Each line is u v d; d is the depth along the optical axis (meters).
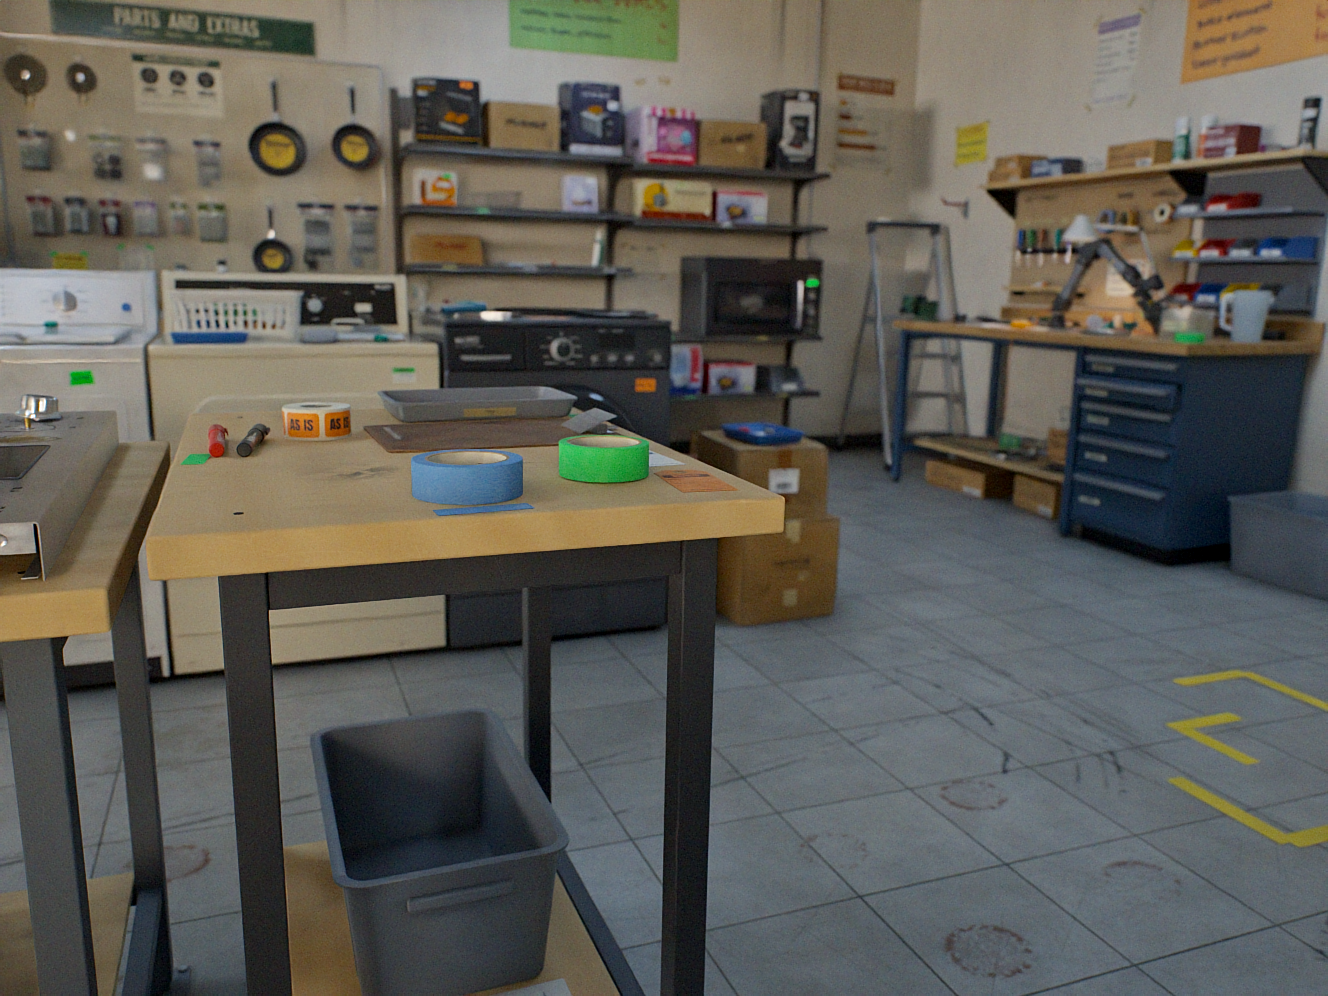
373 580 0.982
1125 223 5.217
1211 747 2.618
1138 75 5.120
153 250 5.377
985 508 5.337
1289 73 4.389
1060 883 2.012
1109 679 3.058
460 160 5.859
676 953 1.185
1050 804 2.317
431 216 5.863
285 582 0.953
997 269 6.157
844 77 6.594
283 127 5.408
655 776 2.409
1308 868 2.082
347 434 1.375
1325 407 4.326
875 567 4.199
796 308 6.318
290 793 2.297
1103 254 4.751
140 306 3.209
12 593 0.831
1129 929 1.873
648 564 1.081
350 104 5.490
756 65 6.371
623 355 3.153
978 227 6.294
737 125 5.984
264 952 1.010
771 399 6.859
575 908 1.587
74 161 5.177
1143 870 2.063
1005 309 6.062
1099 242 4.752
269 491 1.036
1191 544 4.289
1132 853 2.124
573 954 1.455
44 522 0.882
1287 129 4.412
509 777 1.608
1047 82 5.693
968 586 3.963
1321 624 3.599
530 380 3.069
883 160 6.807
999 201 5.903
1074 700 2.898
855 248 6.862
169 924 1.659
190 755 2.466
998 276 6.153
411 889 1.290
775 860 2.072
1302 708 2.875
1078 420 4.647
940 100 6.562
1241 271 4.638
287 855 1.685
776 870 2.037
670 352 3.207
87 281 3.163
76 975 0.950
